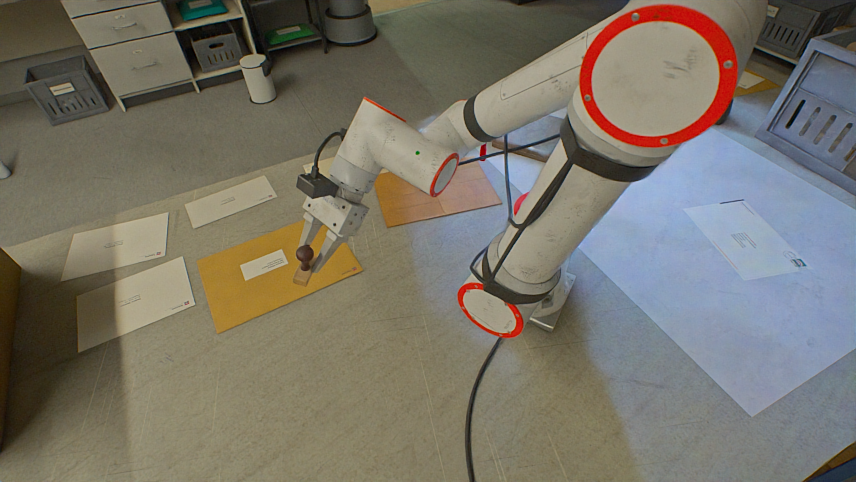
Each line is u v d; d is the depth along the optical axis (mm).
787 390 770
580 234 542
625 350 837
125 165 2660
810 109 1130
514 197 1143
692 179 1159
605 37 358
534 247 577
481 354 845
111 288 993
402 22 3957
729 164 1194
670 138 377
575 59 549
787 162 1192
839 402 753
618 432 737
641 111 378
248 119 2953
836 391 766
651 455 710
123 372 851
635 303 907
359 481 703
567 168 456
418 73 3287
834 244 989
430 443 738
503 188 1169
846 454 1323
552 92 588
